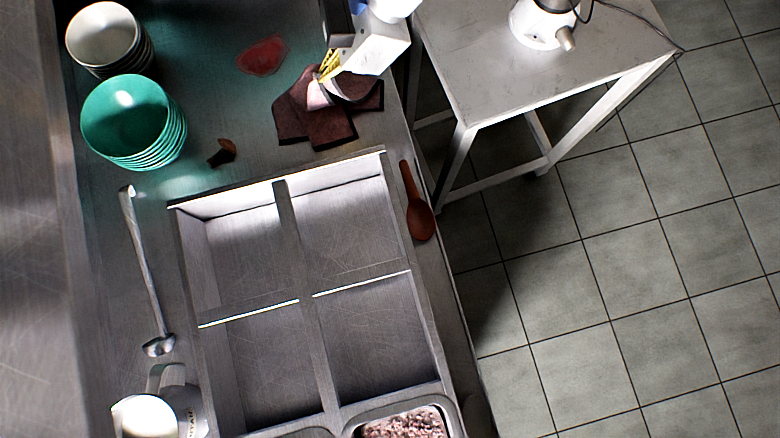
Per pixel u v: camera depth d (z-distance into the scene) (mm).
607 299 1628
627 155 1727
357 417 621
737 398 1562
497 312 1622
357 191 792
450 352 747
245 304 653
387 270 661
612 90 1060
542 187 1706
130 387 740
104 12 772
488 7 891
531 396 1569
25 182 327
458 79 863
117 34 792
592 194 1700
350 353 742
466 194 1493
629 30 880
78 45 763
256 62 846
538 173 1622
